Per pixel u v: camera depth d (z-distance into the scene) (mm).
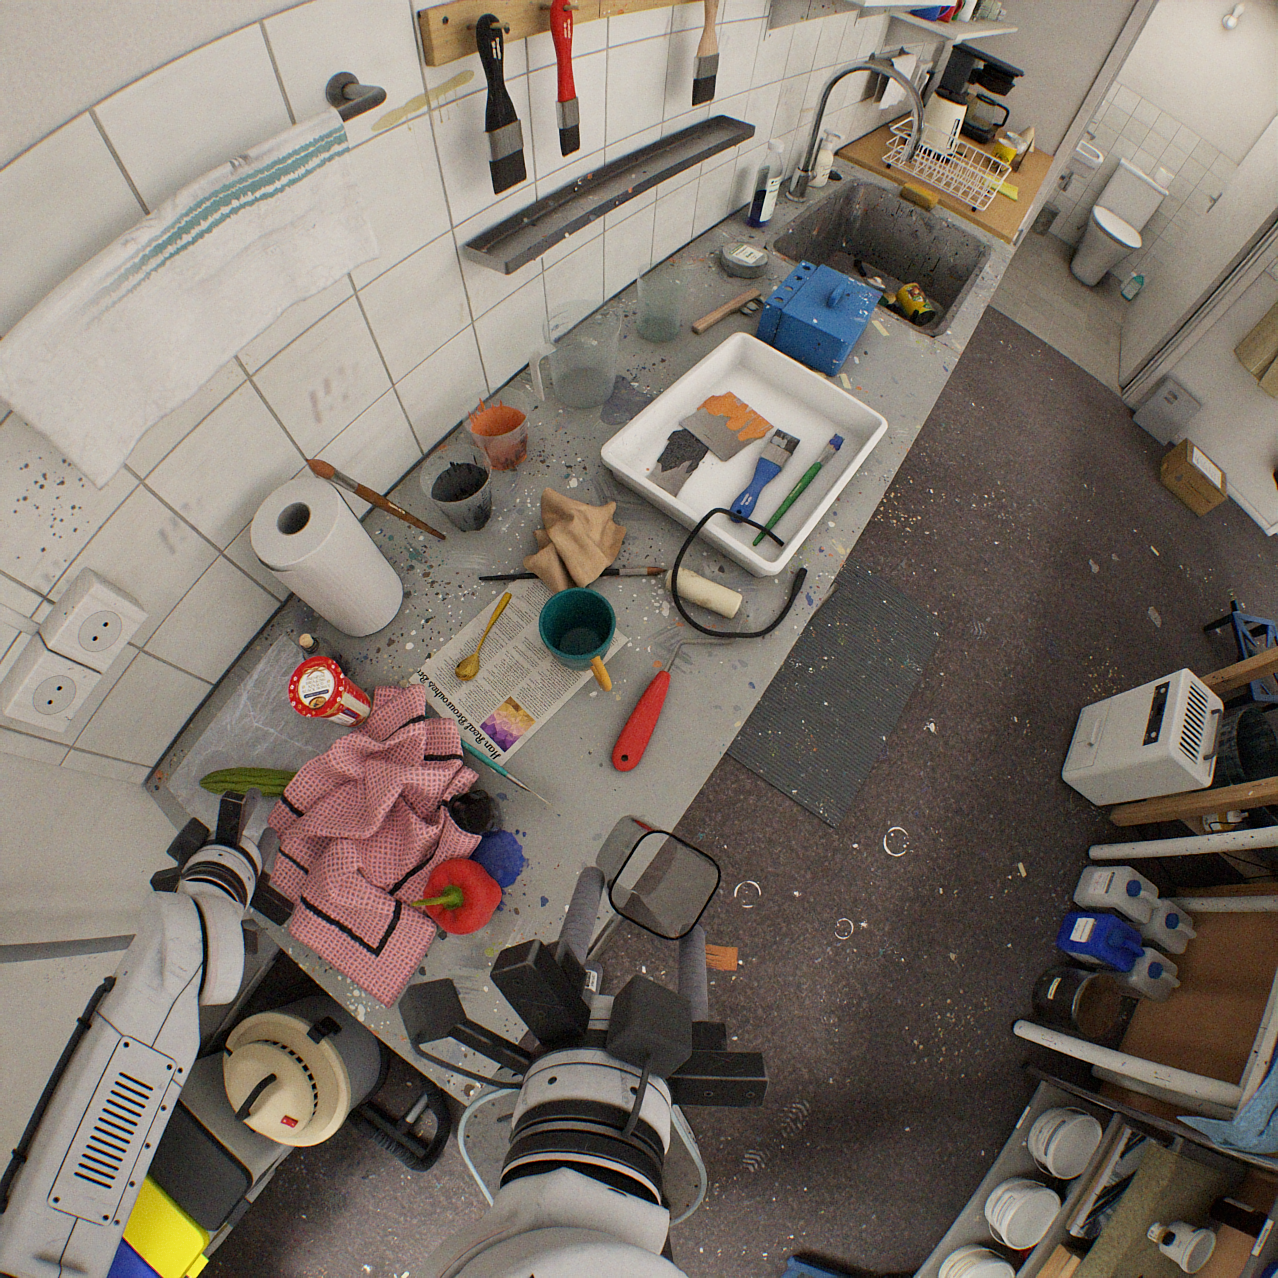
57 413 259
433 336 664
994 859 1525
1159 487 2167
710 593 721
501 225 613
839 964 1402
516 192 604
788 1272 1029
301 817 576
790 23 670
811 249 1287
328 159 325
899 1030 1339
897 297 1341
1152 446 2271
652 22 529
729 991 1363
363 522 759
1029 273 2709
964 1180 1162
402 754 632
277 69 276
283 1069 865
